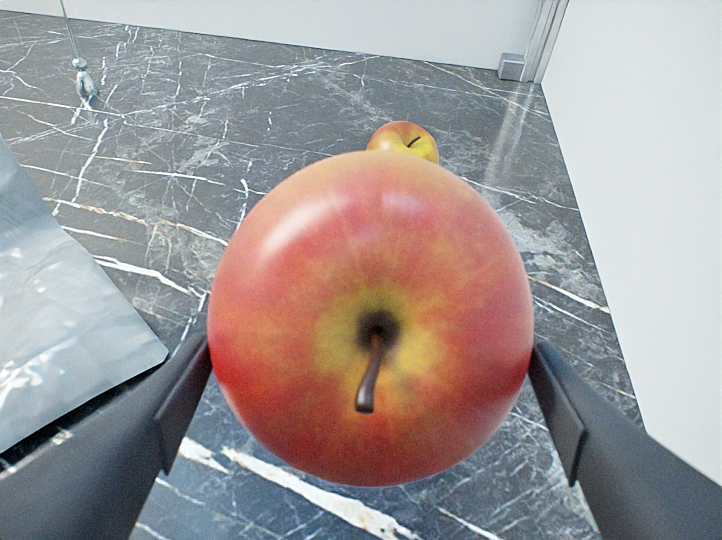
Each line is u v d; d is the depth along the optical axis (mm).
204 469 335
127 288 433
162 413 86
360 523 319
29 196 458
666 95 409
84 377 354
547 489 343
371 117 655
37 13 788
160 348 388
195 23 775
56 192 509
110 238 472
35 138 568
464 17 732
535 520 329
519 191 571
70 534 64
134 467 78
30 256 445
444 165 594
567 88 642
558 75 683
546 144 643
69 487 69
